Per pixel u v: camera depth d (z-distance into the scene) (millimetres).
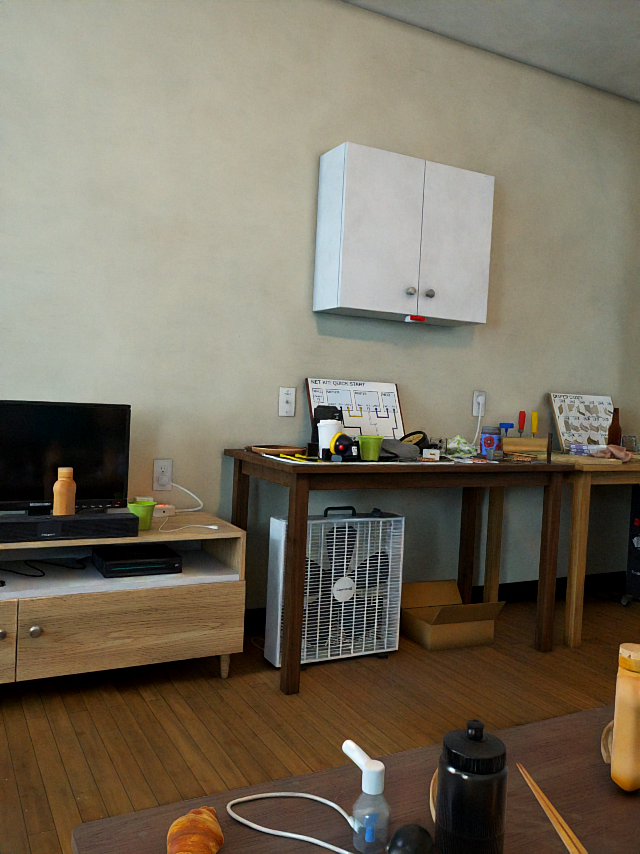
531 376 3528
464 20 3037
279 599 2518
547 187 3507
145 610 2251
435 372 3259
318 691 2372
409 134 3123
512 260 3431
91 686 2324
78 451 2358
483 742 773
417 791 1011
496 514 3345
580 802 1003
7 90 2386
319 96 2914
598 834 930
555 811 968
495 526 3346
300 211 2904
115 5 2529
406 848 704
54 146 2463
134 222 2602
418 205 2900
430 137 3174
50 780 1764
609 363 3775
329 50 2923
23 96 2409
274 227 2855
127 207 2587
